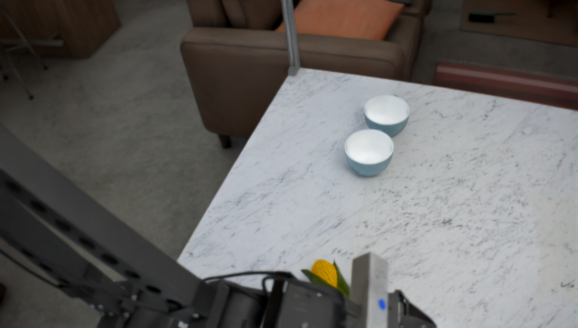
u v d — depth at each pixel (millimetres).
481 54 2423
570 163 874
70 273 403
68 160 2213
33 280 1740
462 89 2228
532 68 2300
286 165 960
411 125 999
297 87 1135
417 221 828
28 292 1702
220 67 1712
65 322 1598
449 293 724
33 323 1603
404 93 1075
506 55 2398
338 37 1569
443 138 962
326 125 1029
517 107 1002
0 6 2446
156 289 455
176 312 457
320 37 1579
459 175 889
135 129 2311
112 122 2375
